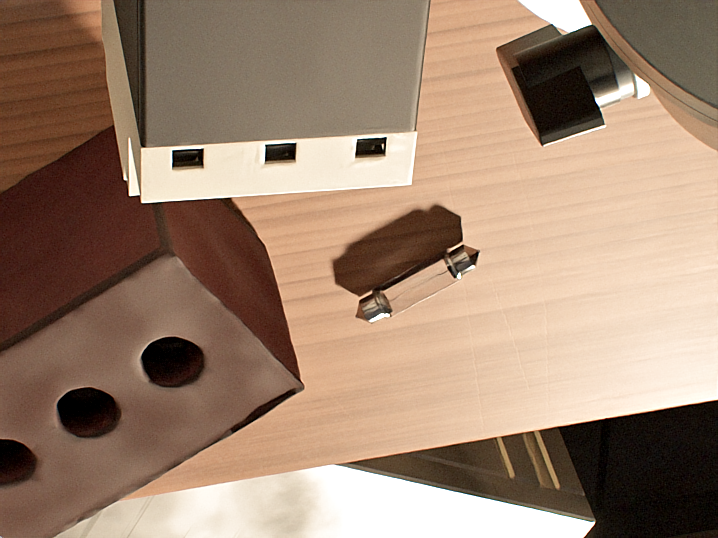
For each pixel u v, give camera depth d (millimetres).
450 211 425
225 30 273
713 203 440
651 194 434
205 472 466
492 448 792
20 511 389
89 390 386
